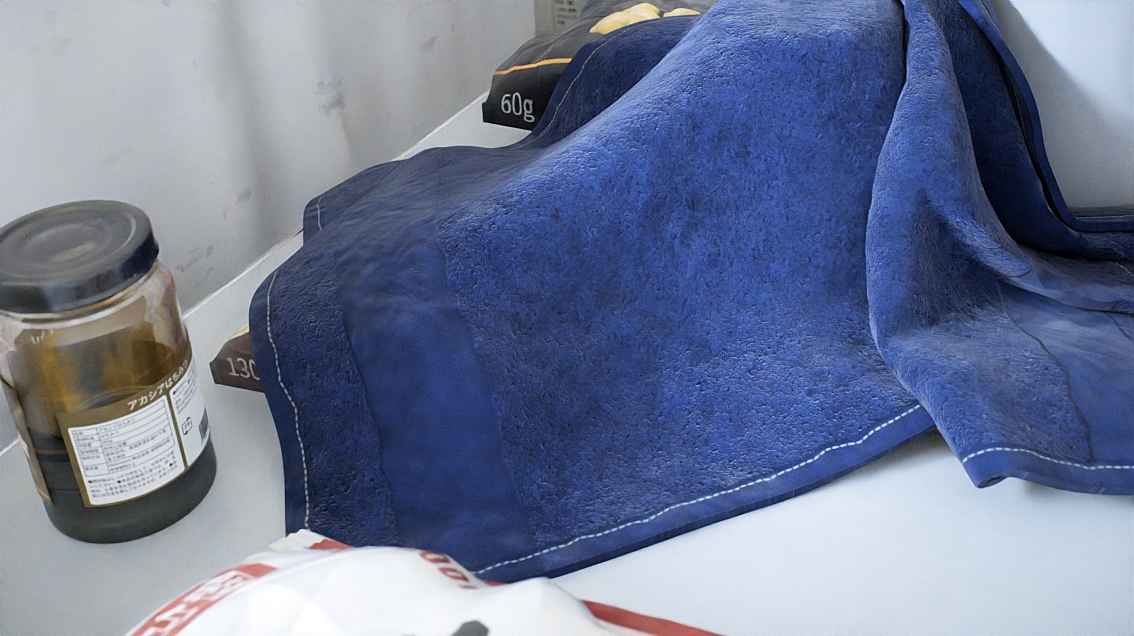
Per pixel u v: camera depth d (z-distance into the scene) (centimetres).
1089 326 47.0
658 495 41.6
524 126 66.5
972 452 39.7
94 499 40.3
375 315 44.2
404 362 42.9
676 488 41.8
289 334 45.2
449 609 27.0
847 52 48.3
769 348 45.6
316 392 44.0
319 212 61.3
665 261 47.5
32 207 60.7
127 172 65.8
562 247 46.3
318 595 27.2
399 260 46.0
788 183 48.1
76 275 36.9
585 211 46.8
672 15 66.0
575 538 40.0
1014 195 52.7
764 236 47.9
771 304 46.9
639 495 41.6
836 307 46.8
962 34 52.2
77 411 38.5
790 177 48.1
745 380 44.7
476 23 95.2
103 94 63.4
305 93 78.0
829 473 41.7
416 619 26.4
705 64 49.5
